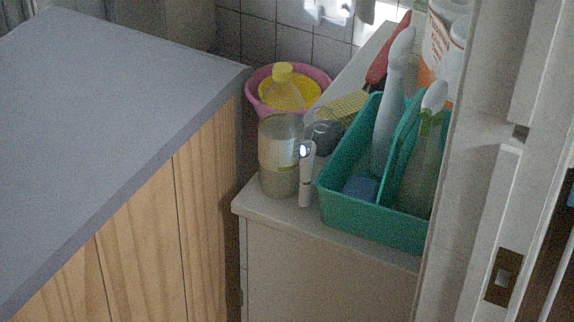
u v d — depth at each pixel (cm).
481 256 104.3
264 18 301.7
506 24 84.3
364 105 147.1
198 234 140.8
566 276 239.2
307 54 302.3
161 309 137.2
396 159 130.4
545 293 234.0
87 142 118.2
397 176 136.2
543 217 98.2
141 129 120.8
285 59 308.9
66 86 128.9
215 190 141.2
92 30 142.2
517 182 95.9
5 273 98.4
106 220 110.2
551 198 95.9
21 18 214.7
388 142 140.0
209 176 137.0
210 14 307.9
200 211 138.4
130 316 127.4
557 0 78.7
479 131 94.2
